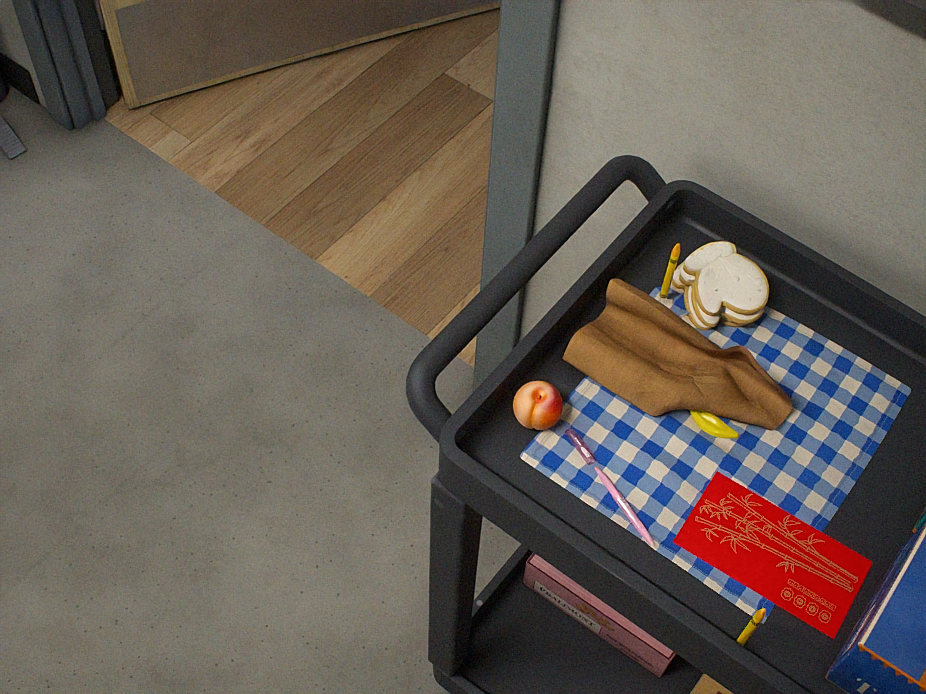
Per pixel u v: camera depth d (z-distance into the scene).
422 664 1.748
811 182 1.169
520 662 1.581
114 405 1.997
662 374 1.101
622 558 1.020
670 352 1.146
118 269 2.171
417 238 2.235
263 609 1.791
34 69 2.280
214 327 2.100
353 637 1.770
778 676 0.913
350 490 1.917
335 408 2.008
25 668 1.717
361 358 2.070
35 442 1.949
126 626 1.765
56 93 2.287
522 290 1.658
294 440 1.969
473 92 2.476
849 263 1.210
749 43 1.100
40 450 1.940
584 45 1.253
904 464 1.082
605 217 1.435
